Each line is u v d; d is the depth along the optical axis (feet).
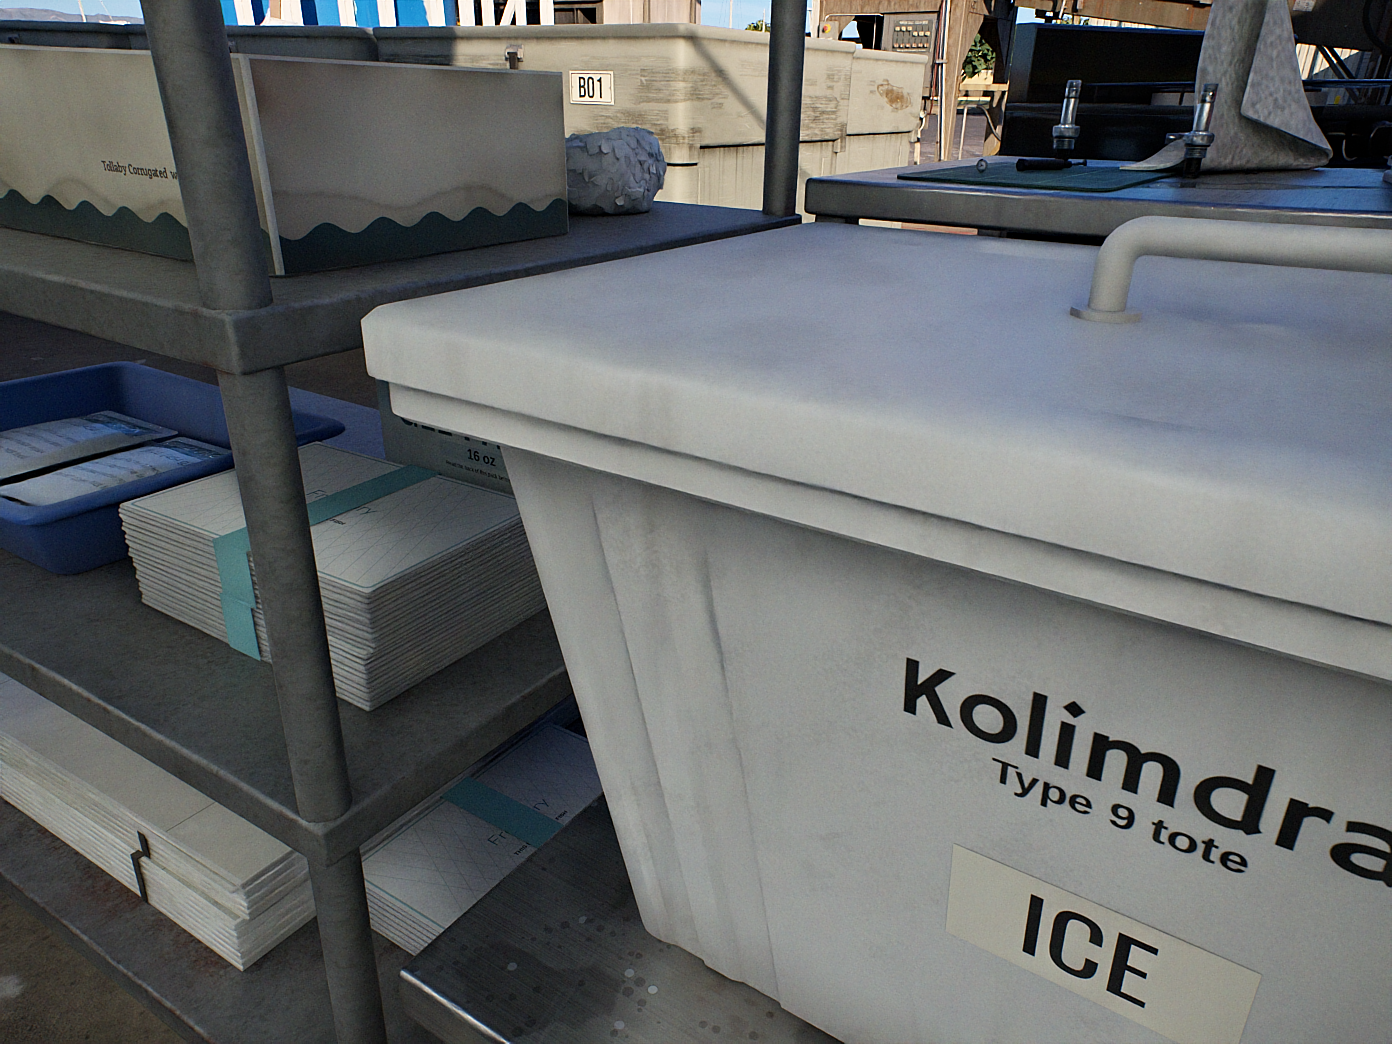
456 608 2.522
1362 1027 1.191
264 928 2.964
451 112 2.092
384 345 1.438
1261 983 1.241
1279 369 1.304
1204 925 1.247
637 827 1.907
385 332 1.427
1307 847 1.116
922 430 1.022
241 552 2.442
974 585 1.195
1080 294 1.785
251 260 1.575
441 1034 1.972
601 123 9.824
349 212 1.934
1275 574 0.875
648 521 1.486
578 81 9.795
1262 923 1.198
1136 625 1.101
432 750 2.227
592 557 1.604
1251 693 1.064
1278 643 0.916
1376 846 1.071
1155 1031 1.381
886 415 1.046
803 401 1.094
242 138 1.530
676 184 9.682
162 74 1.451
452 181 2.137
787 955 1.809
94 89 1.941
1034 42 5.928
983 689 1.263
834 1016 1.816
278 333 1.636
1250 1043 1.297
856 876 1.588
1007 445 0.979
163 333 1.674
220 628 2.640
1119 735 1.182
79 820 3.280
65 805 3.326
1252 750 1.096
